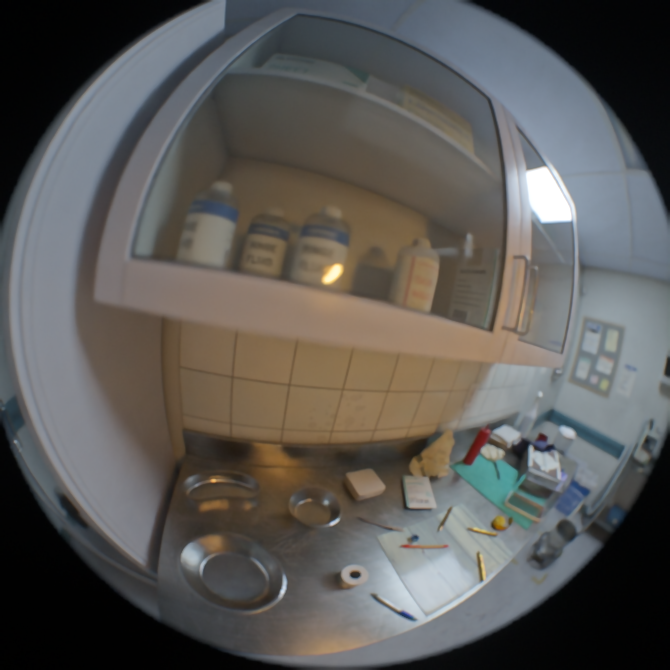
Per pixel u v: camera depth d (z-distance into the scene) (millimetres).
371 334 227
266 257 190
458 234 247
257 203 177
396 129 196
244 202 173
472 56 203
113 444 192
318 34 115
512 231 275
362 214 207
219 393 499
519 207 276
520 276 298
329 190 193
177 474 476
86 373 154
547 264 349
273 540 305
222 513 335
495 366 811
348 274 215
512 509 371
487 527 331
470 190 242
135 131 116
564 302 427
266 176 173
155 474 327
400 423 690
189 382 470
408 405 682
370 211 209
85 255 132
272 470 550
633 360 528
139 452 279
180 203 153
